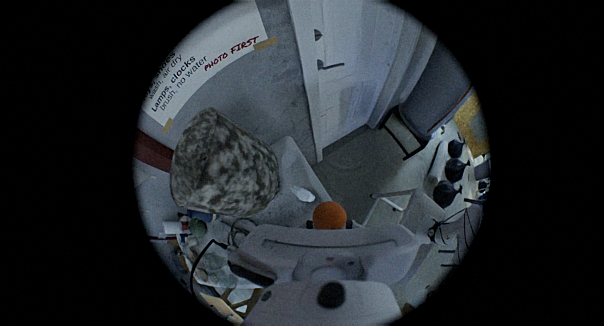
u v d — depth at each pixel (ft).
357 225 0.477
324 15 0.557
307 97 1.438
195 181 0.685
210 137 0.798
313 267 0.225
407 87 2.703
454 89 0.717
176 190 0.406
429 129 2.227
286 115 1.585
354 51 1.267
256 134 1.553
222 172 0.448
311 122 2.016
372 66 1.742
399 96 3.075
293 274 0.234
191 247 1.317
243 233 1.417
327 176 4.102
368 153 4.211
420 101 2.035
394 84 2.229
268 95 1.132
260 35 0.472
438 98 1.365
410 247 0.174
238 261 0.221
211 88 0.634
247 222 1.542
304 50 0.785
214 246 1.384
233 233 1.484
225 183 0.474
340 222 0.493
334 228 0.479
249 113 1.186
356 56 1.391
